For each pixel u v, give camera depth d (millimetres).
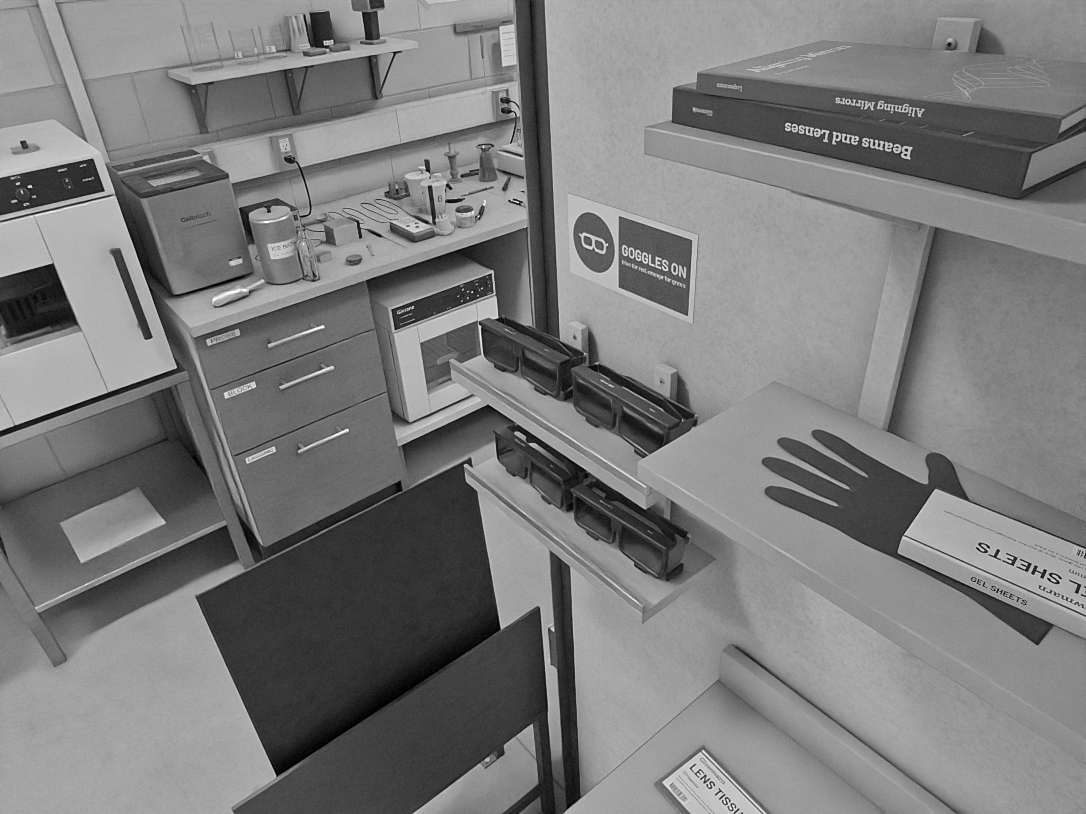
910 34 530
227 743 1947
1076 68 418
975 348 582
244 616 1021
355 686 1196
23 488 2504
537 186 958
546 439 856
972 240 552
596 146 822
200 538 2615
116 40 2179
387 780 1289
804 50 500
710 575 961
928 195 361
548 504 1004
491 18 2906
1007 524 524
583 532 956
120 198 2176
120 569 2194
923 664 744
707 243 753
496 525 2603
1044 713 421
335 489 2499
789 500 579
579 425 856
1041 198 341
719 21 645
